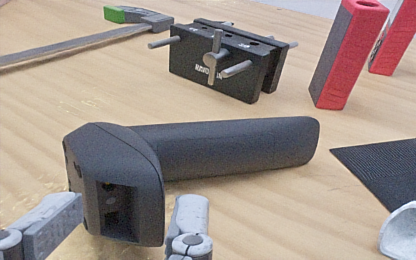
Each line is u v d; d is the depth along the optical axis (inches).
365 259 8.27
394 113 14.45
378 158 11.54
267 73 13.94
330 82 13.29
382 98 15.51
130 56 16.82
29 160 10.04
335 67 12.85
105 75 14.91
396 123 13.77
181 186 9.71
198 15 23.48
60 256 7.60
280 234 8.64
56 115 12.06
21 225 4.57
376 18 11.56
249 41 13.65
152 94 13.92
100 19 20.89
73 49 16.86
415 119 14.18
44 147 10.58
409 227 9.05
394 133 13.13
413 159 11.69
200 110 13.23
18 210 8.50
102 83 14.29
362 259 8.26
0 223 8.17
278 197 9.71
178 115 12.79
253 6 26.75
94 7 22.75
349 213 9.46
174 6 24.73
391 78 17.48
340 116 13.83
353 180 10.63
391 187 10.35
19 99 12.69
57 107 12.48
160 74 15.50
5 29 18.13
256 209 9.25
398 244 8.62
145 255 7.80
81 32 18.83
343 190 10.21
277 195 9.77
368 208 9.69
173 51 14.89
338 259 8.20
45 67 15.00
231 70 11.99
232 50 13.05
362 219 9.33
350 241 8.67
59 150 10.53
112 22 20.65
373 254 8.41
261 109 13.73
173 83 14.89
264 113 13.49
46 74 14.48
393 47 16.72
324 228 8.94
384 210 9.69
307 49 19.92
